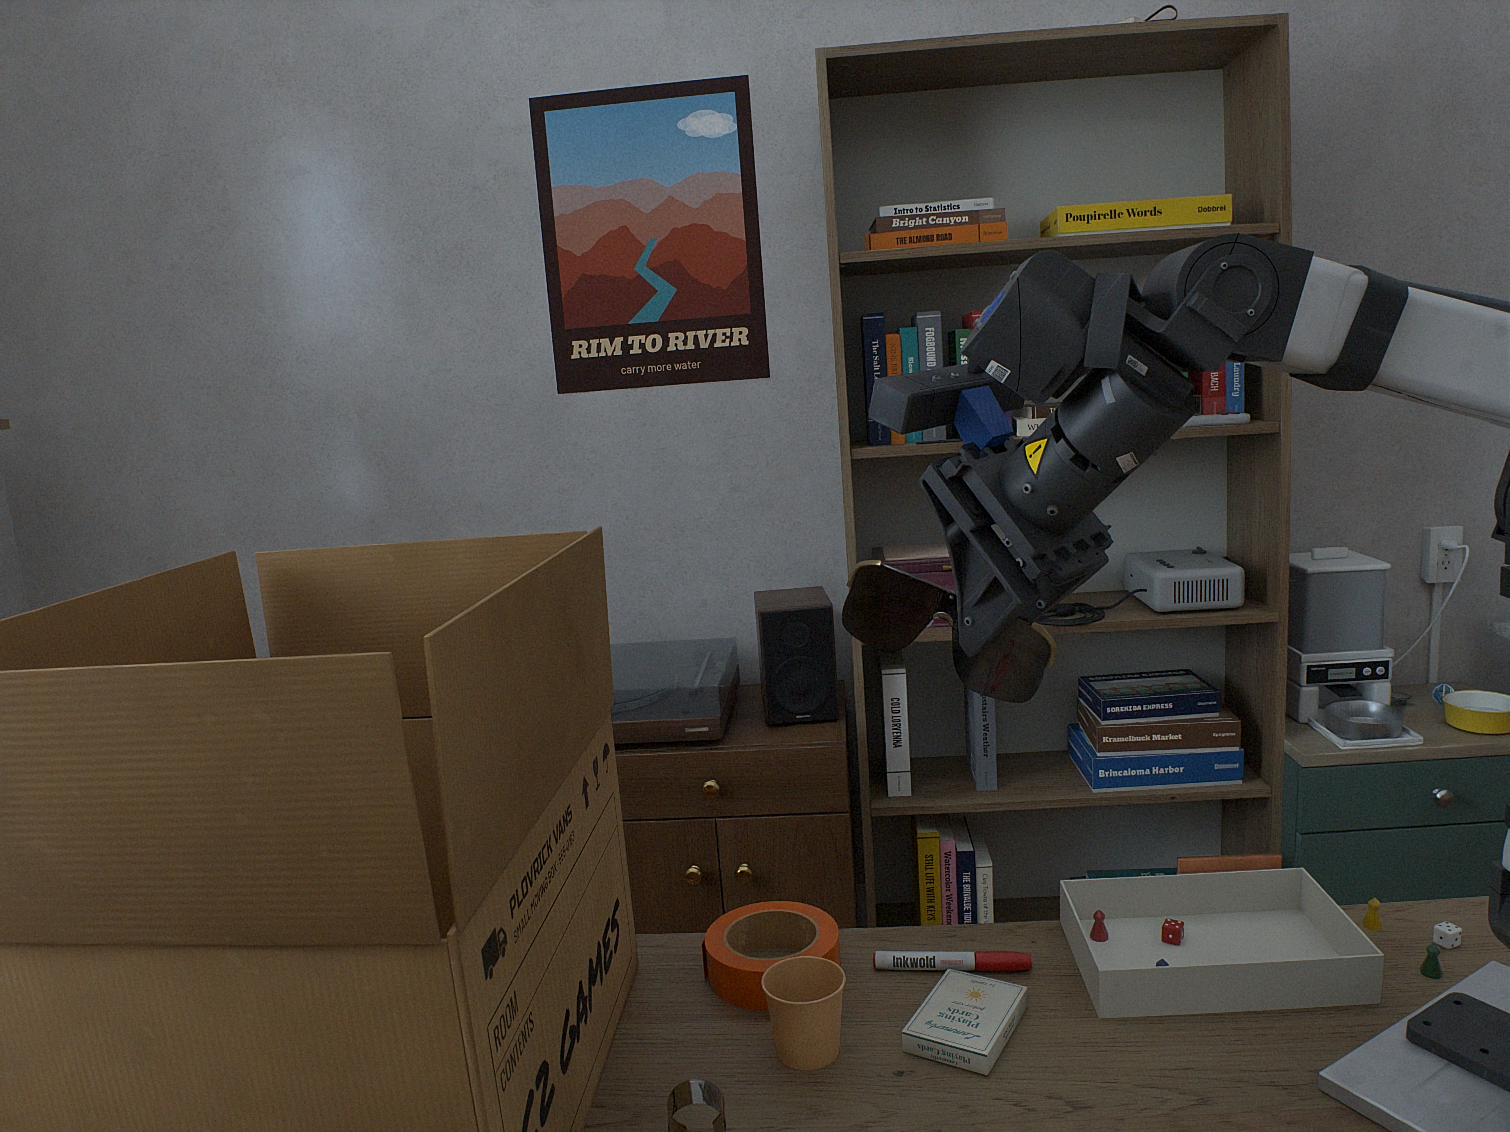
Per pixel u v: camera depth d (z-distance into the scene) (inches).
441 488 87.24
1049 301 21.05
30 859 19.63
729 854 73.95
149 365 87.07
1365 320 20.28
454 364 85.16
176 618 29.87
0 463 89.70
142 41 81.90
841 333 71.12
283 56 81.38
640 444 85.30
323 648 33.82
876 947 35.07
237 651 32.78
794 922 35.12
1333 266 20.09
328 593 33.51
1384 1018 28.73
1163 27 65.87
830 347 82.71
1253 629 77.36
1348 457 81.30
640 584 87.55
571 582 28.31
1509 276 77.72
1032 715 85.93
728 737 74.98
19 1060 20.88
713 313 82.82
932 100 77.42
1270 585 73.68
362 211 83.31
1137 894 35.22
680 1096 24.00
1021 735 86.32
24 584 91.86
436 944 19.52
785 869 73.86
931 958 33.21
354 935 19.43
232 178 83.54
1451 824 71.57
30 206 85.18
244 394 86.94
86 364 87.47
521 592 23.84
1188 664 84.16
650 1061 29.82
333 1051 20.18
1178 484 81.49
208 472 88.50
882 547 81.09
